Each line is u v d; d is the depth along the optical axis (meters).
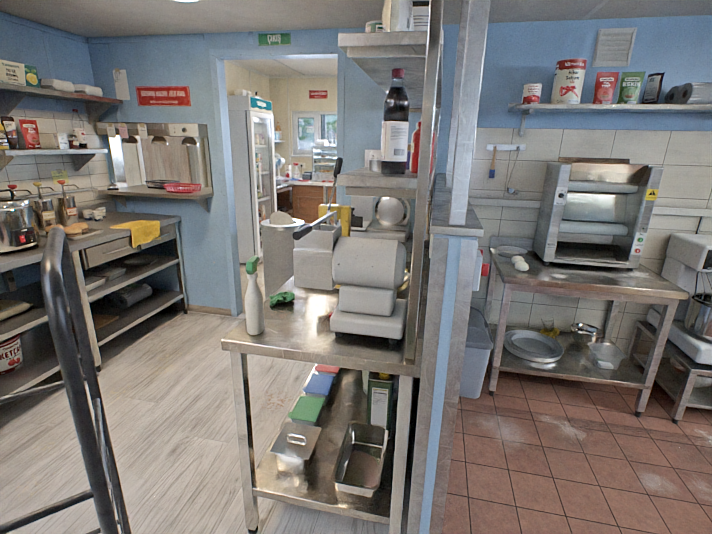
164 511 1.585
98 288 2.536
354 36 0.929
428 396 1.052
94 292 2.469
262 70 5.457
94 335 2.449
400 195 1.015
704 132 2.253
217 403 2.243
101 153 3.083
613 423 2.157
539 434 2.061
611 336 2.720
